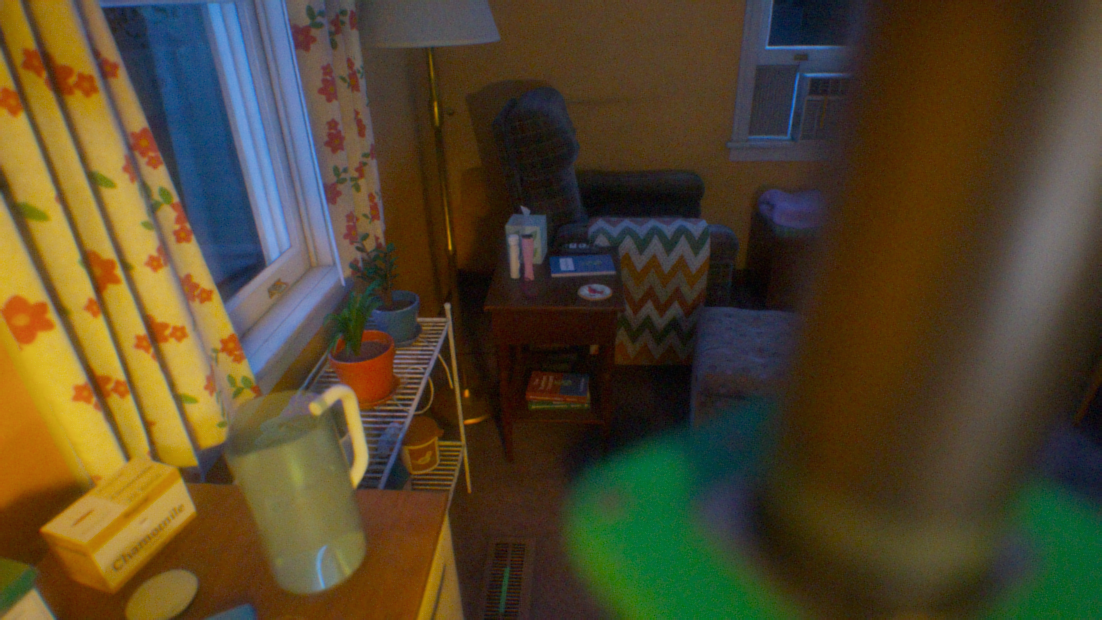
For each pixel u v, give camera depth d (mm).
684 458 94
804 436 66
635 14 2588
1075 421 2056
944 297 50
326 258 1603
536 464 1992
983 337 50
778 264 2651
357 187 1503
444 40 1523
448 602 744
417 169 2413
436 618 683
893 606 66
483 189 3002
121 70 753
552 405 1950
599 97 2762
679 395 2310
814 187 61
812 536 69
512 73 2732
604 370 1804
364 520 698
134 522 628
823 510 66
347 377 1208
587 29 2627
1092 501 1776
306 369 1458
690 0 2550
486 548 1689
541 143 2092
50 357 623
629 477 91
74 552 595
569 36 2645
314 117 1312
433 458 1677
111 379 709
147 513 643
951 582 64
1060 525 80
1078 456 1949
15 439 697
